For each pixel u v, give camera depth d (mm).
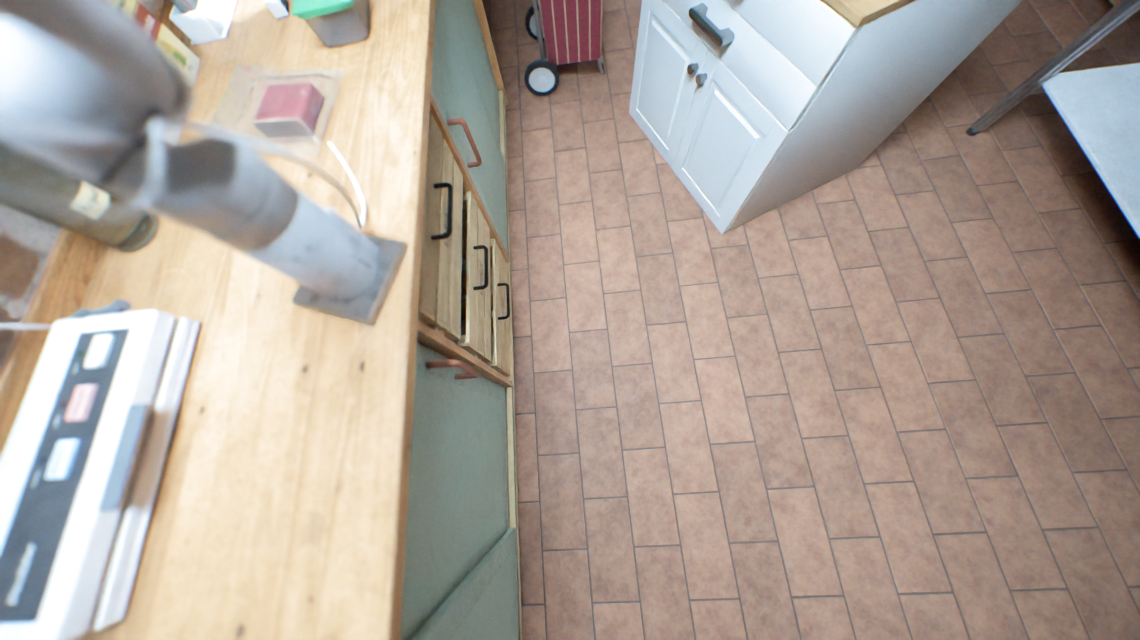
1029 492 1067
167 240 579
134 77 219
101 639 406
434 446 650
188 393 490
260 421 466
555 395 1307
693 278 1388
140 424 421
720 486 1160
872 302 1286
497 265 1195
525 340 1385
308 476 437
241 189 309
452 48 926
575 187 1577
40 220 533
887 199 1401
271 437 458
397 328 486
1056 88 1212
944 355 1207
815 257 1360
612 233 1486
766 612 1048
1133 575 985
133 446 413
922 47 872
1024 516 1051
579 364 1333
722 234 1431
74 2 182
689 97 1238
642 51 1363
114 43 201
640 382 1289
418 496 575
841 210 1408
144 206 199
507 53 1881
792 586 1060
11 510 398
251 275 539
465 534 756
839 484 1126
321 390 470
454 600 620
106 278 568
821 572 1062
